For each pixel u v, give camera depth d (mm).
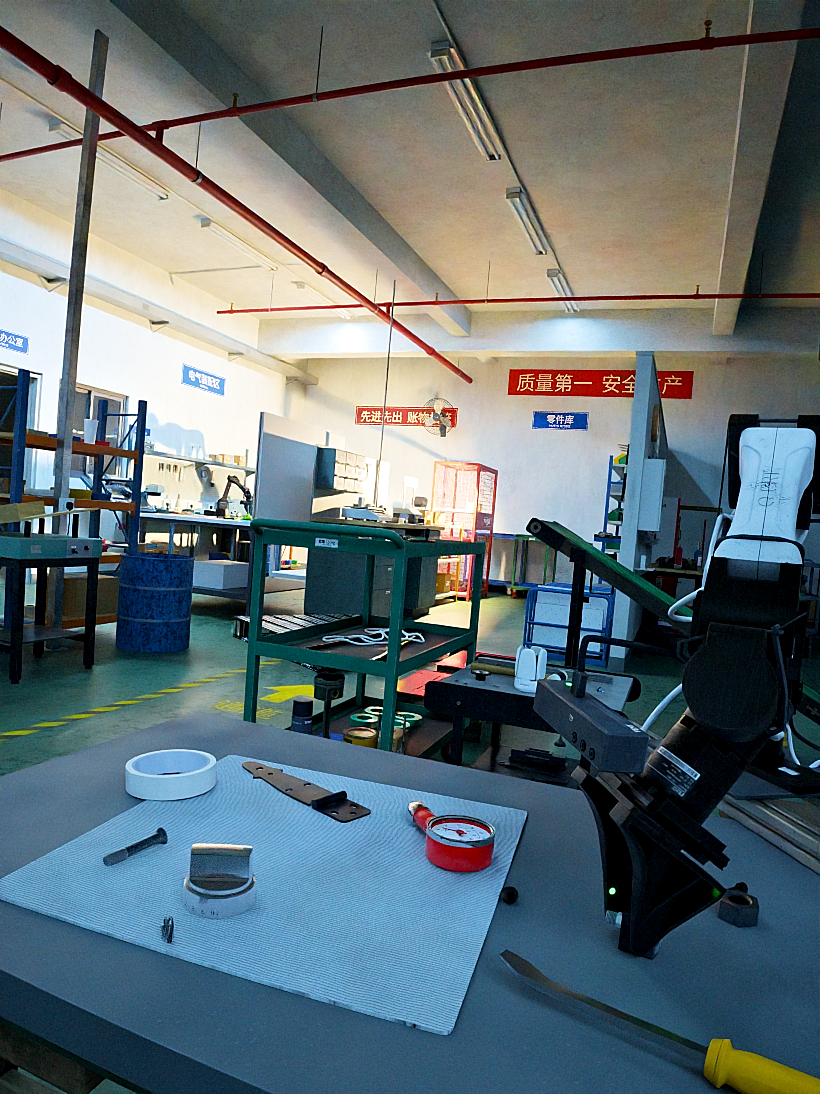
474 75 3476
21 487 3869
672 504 7603
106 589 4628
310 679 3936
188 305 8682
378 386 11058
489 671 2301
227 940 479
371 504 7033
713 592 525
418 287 7263
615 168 5088
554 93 4246
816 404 8861
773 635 464
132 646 4250
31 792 693
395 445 10971
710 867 652
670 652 524
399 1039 400
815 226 5645
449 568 9664
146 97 4597
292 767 828
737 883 605
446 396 10659
